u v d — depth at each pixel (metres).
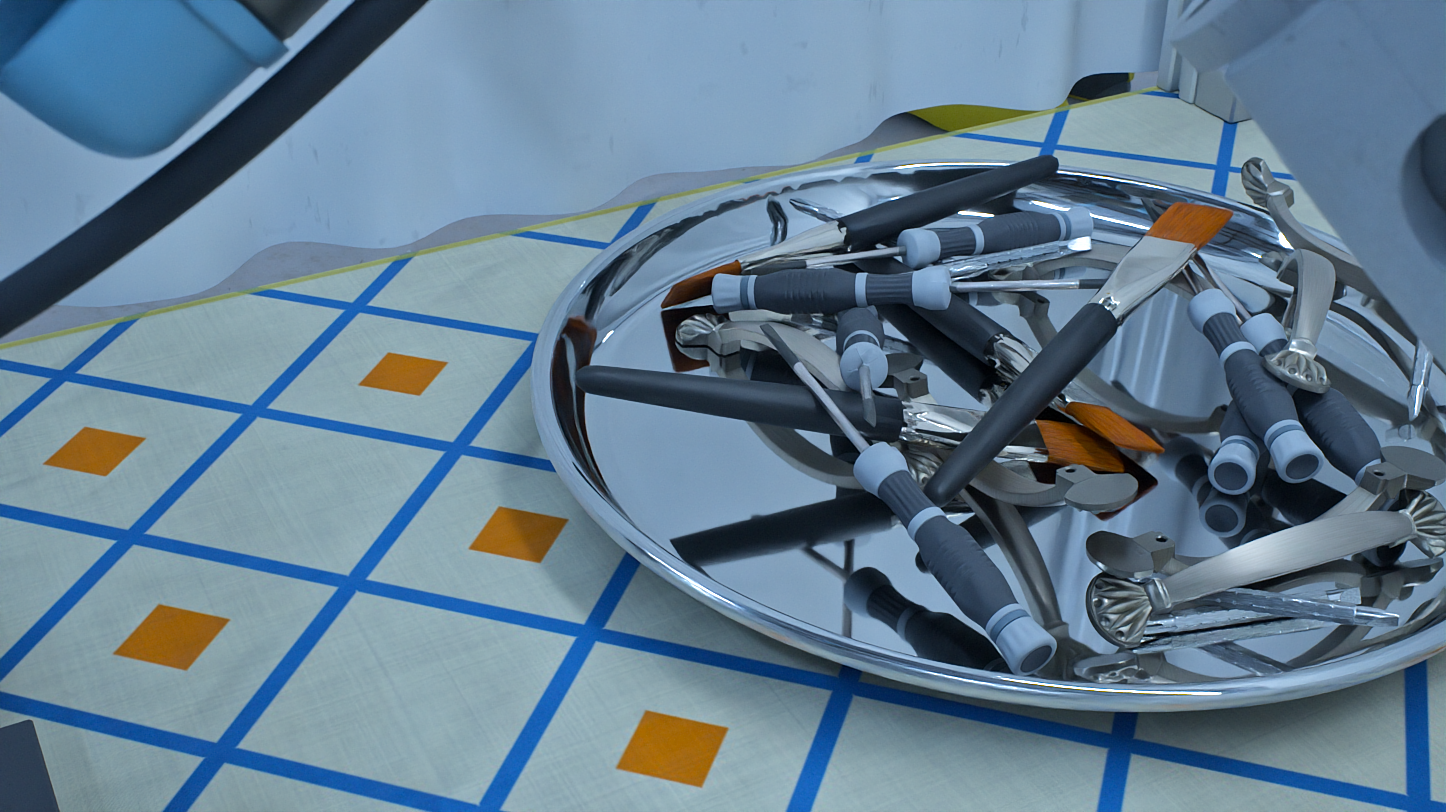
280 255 2.363
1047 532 0.632
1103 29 0.989
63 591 0.610
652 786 0.534
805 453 0.670
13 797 0.479
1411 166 0.179
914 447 0.676
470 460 0.678
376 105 0.786
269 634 0.592
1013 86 0.954
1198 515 0.643
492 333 0.758
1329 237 0.781
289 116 0.196
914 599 0.598
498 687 0.571
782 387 0.641
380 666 0.579
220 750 0.546
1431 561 0.623
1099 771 0.540
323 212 0.817
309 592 0.611
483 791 0.532
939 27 0.939
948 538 0.582
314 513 0.649
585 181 0.848
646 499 0.642
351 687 0.570
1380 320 0.756
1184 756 0.546
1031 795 0.532
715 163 0.892
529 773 0.538
